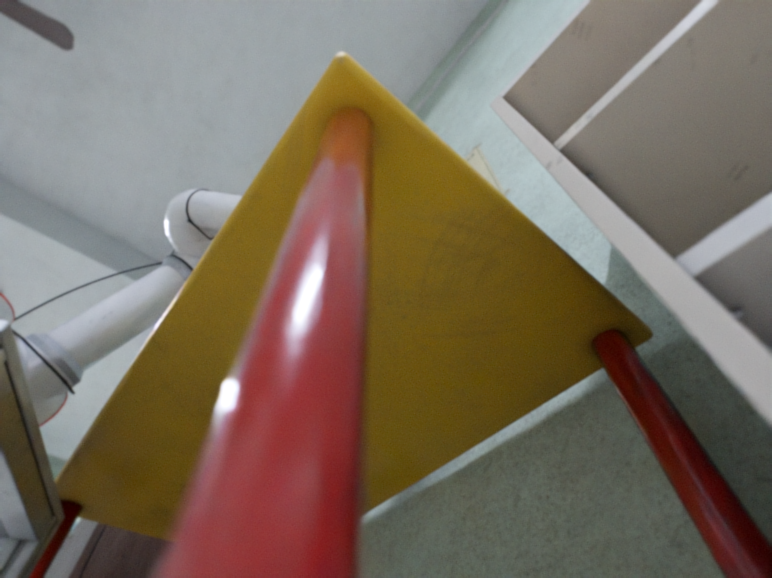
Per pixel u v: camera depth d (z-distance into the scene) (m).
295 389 0.110
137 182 2.976
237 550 0.079
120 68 2.536
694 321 0.207
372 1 2.366
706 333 0.200
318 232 0.178
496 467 0.659
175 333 0.514
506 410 0.627
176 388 0.576
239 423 0.102
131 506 0.774
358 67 0.346
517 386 0.594
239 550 0.079
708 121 0.385
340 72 0.343
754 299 0.238
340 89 0.351
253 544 0.079
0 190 2.853
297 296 0.142
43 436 4.781
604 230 0.287
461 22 2.439
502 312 0.508
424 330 0.522
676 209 0.439
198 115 2.712
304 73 2.580
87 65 2.521
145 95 2.631
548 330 0.528
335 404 0.112
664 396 0.445
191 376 0.562
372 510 0.844
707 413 0.469
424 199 0.414
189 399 0.592
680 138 0.393
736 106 0.377
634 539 0.462
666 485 0.464
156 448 0.663
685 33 0.341
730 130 0.390
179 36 2.443
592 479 0.532
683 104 0.375
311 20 2.413
